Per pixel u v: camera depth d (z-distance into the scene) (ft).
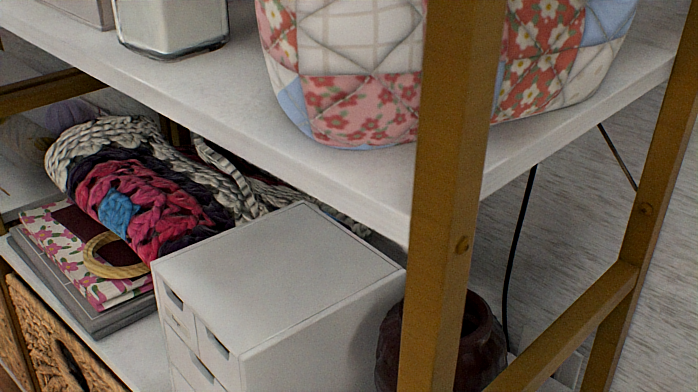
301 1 0.914
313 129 1.037
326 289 1.673
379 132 1.035
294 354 1.575
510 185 2.199
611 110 1.301
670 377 2.043
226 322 1.564
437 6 0.730
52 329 2.563
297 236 1.867
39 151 3.110
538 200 2.142
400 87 0.990
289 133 1.104
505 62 1.046
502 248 2.326
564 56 1.102
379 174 0.992
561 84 1.145
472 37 0.715
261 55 1.420
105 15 1.519
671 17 1.654
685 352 1.975
